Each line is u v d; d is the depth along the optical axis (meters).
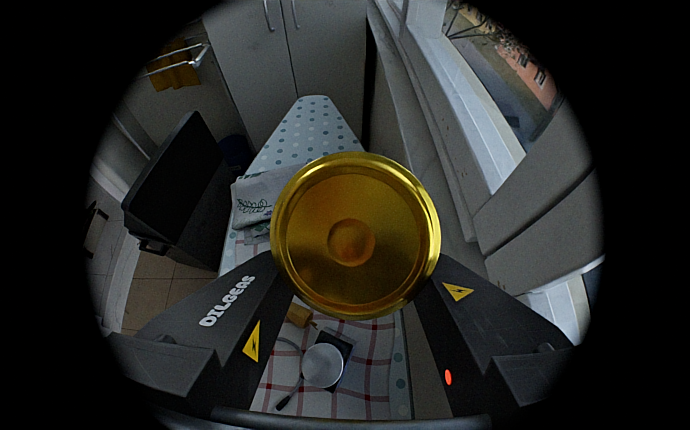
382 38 0.611
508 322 0.065
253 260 0.106
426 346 0.471
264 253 0.113
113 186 1.295
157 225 0.849
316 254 0.091
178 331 0.062
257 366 0.072
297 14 0.698
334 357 0.212
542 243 0.171
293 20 0.716
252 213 0.484
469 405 0.053
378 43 0.594
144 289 1.314
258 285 0.086
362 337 0.383
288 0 0.652
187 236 1.053
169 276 1.353
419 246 0.084
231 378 0.056
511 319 0.066
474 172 0.270
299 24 0.730
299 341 0.383
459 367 0.061
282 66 0.865
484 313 0.070
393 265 0.087
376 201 0.084
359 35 0.774
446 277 0.091
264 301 0.080
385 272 0.088
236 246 0.466
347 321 0.396
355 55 0.841
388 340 0.380
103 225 1.531
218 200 1.246
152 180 0.790
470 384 0.054
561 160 0.145
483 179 0.254
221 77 1.011
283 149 0.590
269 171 0.529
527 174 0.184
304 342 0.382
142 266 1.386
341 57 0.847
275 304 0.092
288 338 0.385
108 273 1.363
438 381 0.401
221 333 0.062
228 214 1.362
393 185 0.082
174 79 1.100
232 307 0.074
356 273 0.090
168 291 1.309
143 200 0.766
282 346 0.379
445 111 0.333
